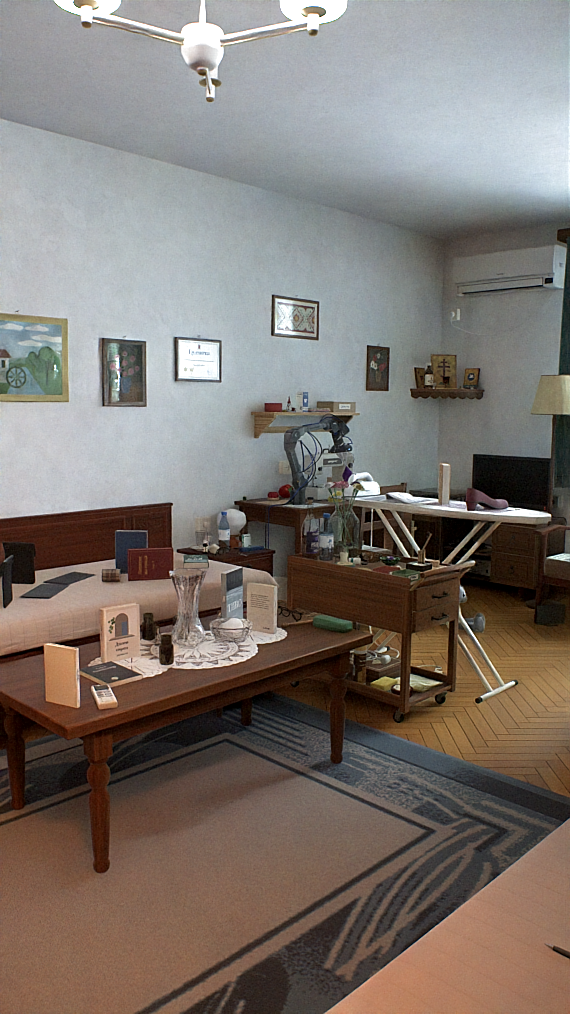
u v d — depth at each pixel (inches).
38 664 99.62
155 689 91.46
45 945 74.42
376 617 130.83
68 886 84.01
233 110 136.52
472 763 115.03
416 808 101.84
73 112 137.53
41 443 152.44
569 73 118.46
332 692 113.32
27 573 138.61
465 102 131.25
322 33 107.29
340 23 104.31
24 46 111.37
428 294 237.52
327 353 208.02
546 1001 41.32
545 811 101.03
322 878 86.26
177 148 157.30
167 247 168.91
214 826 96.96
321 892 83.69
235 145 155.27
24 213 145.40
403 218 214.26
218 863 88.94
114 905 80.90
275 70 119.71
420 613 127.40
